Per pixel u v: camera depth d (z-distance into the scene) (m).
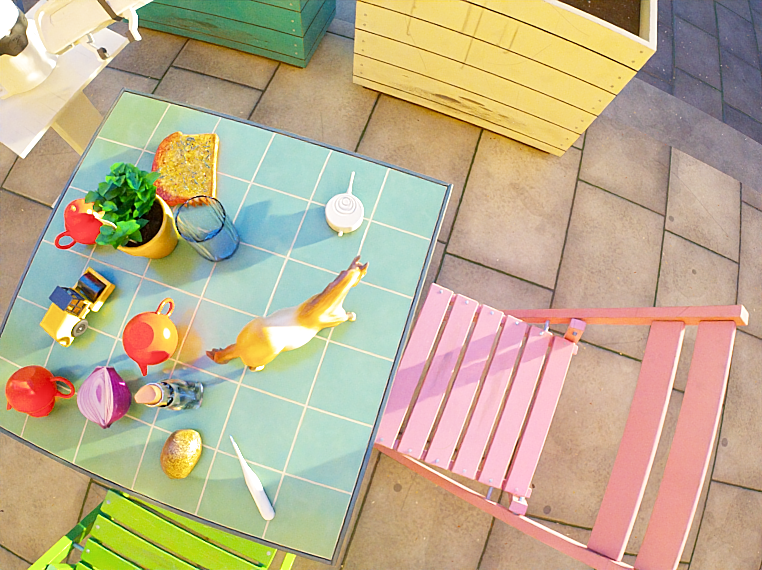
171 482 0.540
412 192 0.681
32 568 0.603
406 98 1.489
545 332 0.920
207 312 0.600
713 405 0.567
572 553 0.622
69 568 0.676
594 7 1.049
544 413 0.878
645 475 0.605
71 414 0.542
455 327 0.899
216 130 0.668
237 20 1.326
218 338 0.594
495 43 1.139
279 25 1.307
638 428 0.652
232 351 0.484
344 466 0.574
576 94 1.214
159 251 0.573
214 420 0.567
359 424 0.589
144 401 0.433
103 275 0.593
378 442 0.827
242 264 0.623
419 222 0.670
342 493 0.565
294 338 0.493
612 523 0.606
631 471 0.626
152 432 0.552
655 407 0.645
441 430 0.846
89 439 0.538
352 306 0.627
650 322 0.736
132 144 0.646
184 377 0.576
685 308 0.668
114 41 0.801
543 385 0.892
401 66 1.343
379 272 0.644
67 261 0.591
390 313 0.631
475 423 0.857
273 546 0.536
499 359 0.894
